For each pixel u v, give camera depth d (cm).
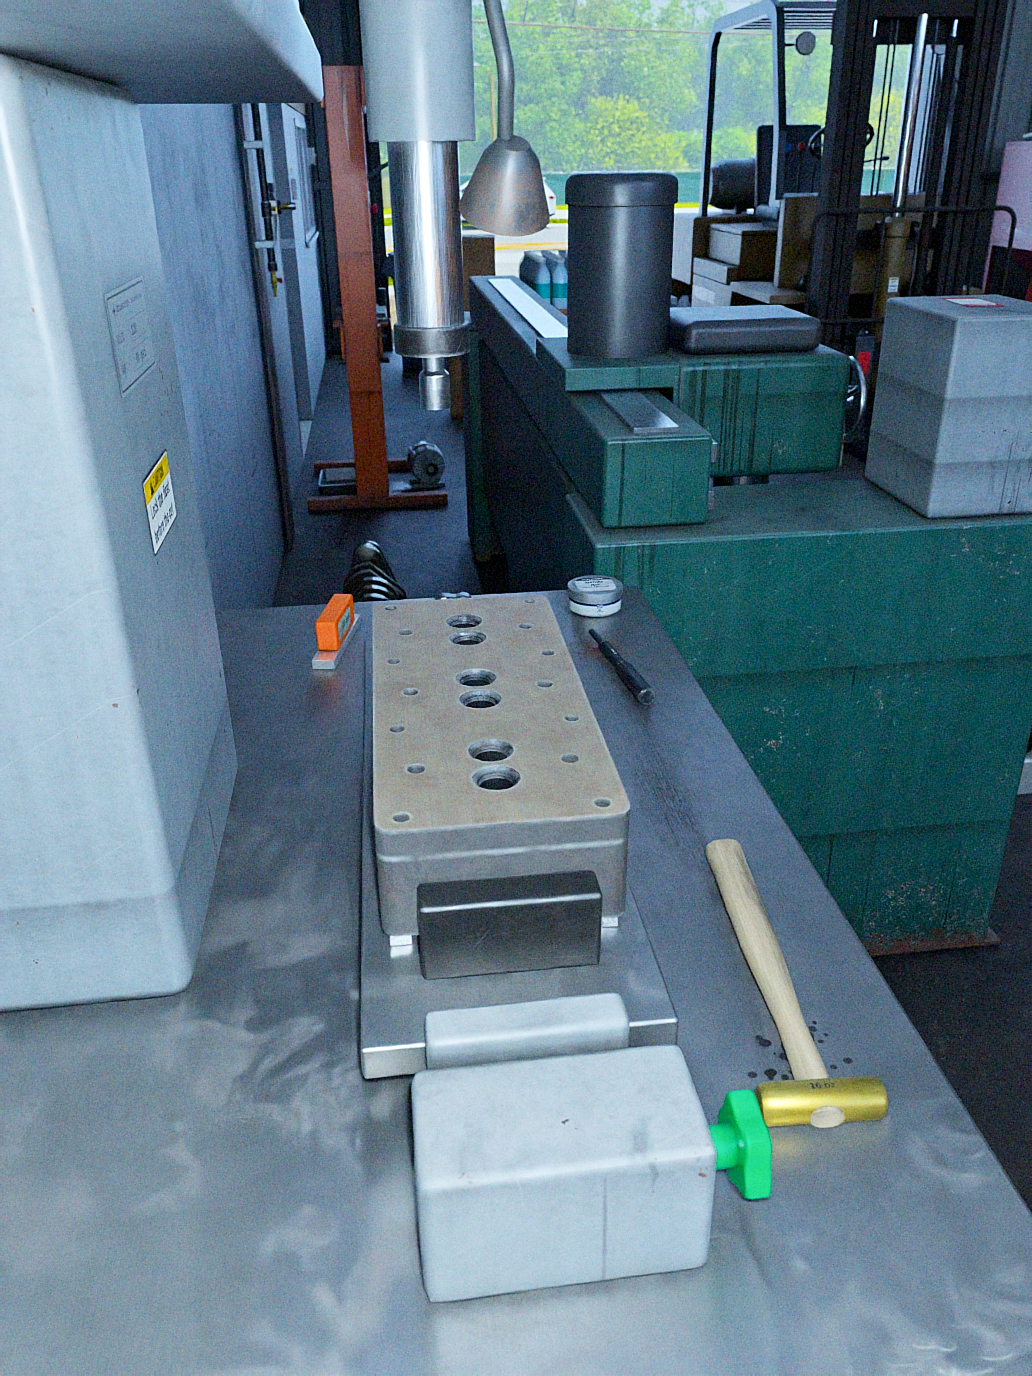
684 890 92.1
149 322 81.2
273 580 387.3
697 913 89.3
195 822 85.7
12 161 55.7
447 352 95.2
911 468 175.1
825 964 83.5
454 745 79.4
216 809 95.2
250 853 97.7
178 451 89.2
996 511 172.3
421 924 69.1
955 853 199.5
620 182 181.1
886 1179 66.0
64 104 62.5
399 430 619.5
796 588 171.3
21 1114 71.2
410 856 70.3
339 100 411.8
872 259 587.6
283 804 105.0
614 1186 56.3
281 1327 58.1
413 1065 66.8
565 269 371.1
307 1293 59.8
